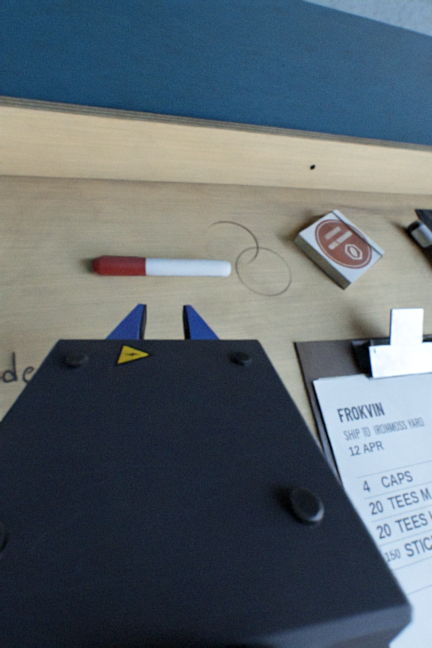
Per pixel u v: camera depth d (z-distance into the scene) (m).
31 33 0.214
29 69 0.233
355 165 0.372
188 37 0.235
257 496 0.052
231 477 0.055
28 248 0.257
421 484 0.229
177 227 0.308
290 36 0.249
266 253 0.319
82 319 0.237
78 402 0.069
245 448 0.061
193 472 0.055
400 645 0.178
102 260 0.247
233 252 0.309
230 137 0.302
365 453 0.231
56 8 0.205
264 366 0.092
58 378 0.076
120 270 0.252
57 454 0.056
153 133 0.281
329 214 0.352
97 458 0.056
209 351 0.097
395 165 0.386
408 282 0.350
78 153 0.284
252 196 0.360
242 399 0.076
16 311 0.228
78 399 0.070
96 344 0.093
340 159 0.358
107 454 0.057
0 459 0.053
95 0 0.205
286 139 0.317
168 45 0.237
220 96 0.281
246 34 0.241
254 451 0.061
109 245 0.277
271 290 0.296
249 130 0.303
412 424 0.253
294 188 0.388
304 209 0.371
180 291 0.271
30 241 0.260
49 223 0.274
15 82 0.239
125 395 0.073
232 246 0.312
